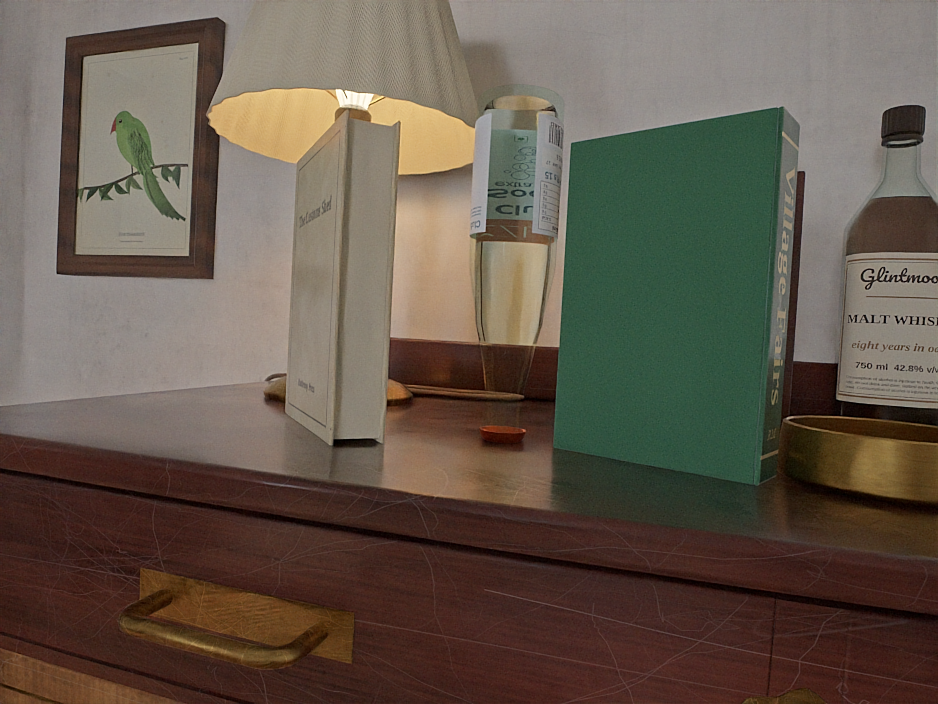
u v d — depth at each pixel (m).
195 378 0.873
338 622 0.291
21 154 0.965
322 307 0.396
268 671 0.303
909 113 0.525
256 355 0.842
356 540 0.288
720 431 0.335
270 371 0.836
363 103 0.599
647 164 0.363
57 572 0.343
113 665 0.331
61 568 0.342
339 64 0.484
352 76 0.484
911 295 0.507
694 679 0.245
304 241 0.450
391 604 0.283
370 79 0.486
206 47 0.832
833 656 0.231
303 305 0.446
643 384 0.364
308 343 0.427
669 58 0.681
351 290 0.375
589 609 0.257
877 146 0.624
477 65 0.745
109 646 0.333
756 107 0.656
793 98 0.645
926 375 0.505
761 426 0.321
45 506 0.345
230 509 0.313
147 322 0.896
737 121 0.330
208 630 0.314
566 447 0.397
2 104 0.976
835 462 0.310
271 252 0.833
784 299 0.335
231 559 0.309
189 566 0.316
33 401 0.965
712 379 0.338
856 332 0.528
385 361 0.383
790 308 0.522
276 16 0.509
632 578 0.252
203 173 0.837
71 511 0.339
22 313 0.969
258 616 0.304
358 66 0.488
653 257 0.360
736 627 0.241
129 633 0.283
